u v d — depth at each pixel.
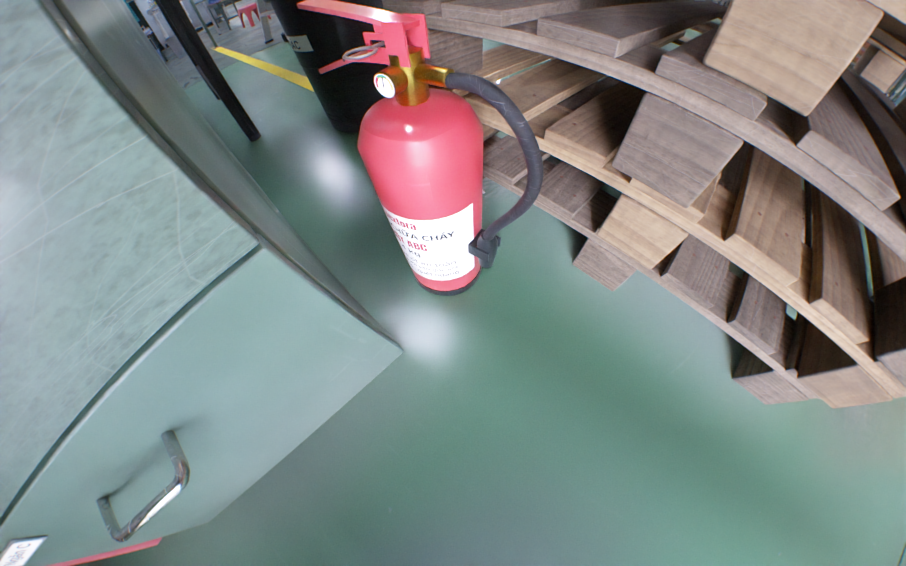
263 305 0.133
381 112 0.238
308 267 0.187
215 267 0.099
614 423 0.392
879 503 0.197
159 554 0.235
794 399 0.309
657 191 0.276
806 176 0.154
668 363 0.436
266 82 1.163
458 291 0.512
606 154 0.311
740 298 0.355
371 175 0.276
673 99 0.201
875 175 0.108
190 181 0.074
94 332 0.065
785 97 0.141
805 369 0.267
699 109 0.191
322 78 0.638
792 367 0.288
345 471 0.363
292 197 0.676
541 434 0.391
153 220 0.069
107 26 0.054
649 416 0.392
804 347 0.293
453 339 0.478
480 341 0.475
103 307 0.065
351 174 0.710
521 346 0.468
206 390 0.129
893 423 0.277
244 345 0.137
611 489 0.337
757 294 0.351
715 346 0.443
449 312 0.504
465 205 0.315
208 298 0.104
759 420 0.360
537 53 0.493
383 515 0.328
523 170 0.496
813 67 0.112
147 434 0.104
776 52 0.125
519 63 0.466
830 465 0.281
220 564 0.252
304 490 0.342
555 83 0.414
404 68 0.200
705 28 0.380
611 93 0.400
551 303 0.507
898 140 0.156
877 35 0.168
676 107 0.202
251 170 0.755
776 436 0.338
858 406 0.325
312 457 0.372
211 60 0.574
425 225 0.319
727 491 0.306
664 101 0.206
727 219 0.282
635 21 0.240
